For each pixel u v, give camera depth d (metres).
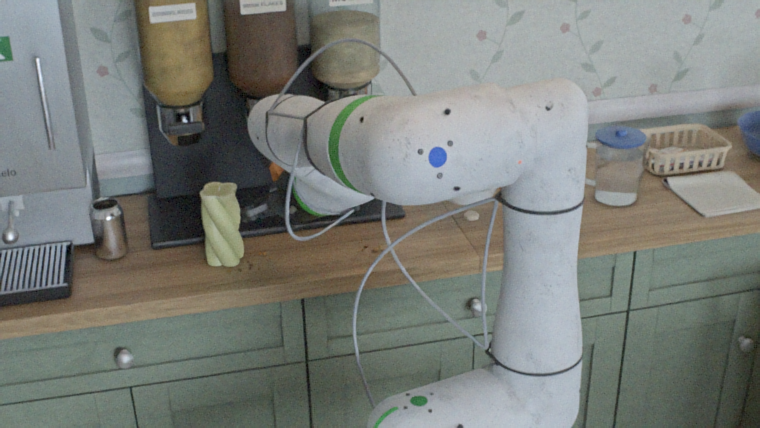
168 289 1.860
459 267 1.944
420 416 1.258
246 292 1.859
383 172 1.084
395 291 1.959
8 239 1.746
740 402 2.333
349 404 2.068
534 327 1.268
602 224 2.054
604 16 2.325
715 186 2.195
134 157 2.201
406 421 1.251
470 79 2.319
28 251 1.972
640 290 2.103
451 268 1.941
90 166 1.968
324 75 1.990
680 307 2.151
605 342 2.145
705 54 2.434
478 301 1.989
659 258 2.076
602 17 2.325
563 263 1.240
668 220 2.063
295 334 1.950
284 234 2.047
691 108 2.479
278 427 2.043
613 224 2.052
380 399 2.081
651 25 2.364
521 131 1.120
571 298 1.271
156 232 2.033
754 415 2.366
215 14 2.113
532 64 2.338
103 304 1.817
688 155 2.238
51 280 1.846
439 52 2.271
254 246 2.003
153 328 1.871
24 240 1.965
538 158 1.159
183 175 2.160
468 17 2.248
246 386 1.979
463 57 2.290
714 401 2.321
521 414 1.302
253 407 2.016
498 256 1.954
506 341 1.296
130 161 2.198
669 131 2.370
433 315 2.016
